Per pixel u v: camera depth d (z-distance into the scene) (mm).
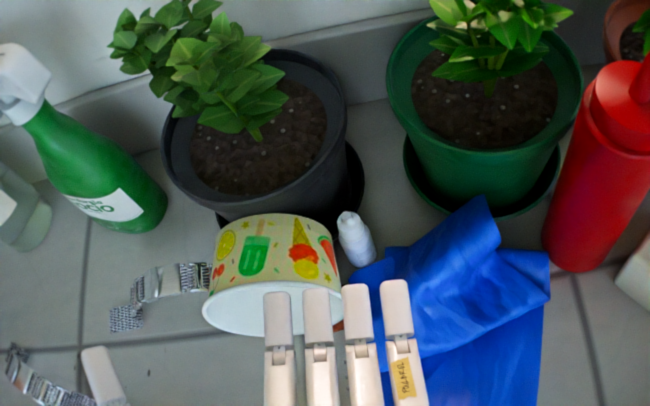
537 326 357
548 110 325
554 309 362
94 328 426
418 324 344
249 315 389
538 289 353
